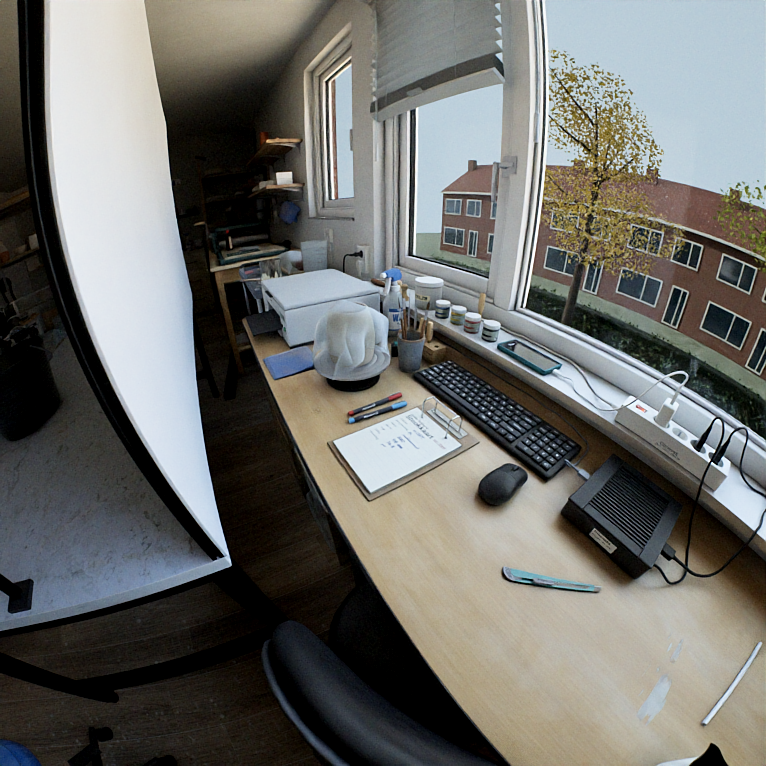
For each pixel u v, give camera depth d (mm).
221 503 1281
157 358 391
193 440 488
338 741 141
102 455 532
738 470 348
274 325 1039
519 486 482
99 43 106
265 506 1286
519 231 709
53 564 297
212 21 715
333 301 960
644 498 402
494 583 364
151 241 508
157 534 398
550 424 649
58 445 540
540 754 158
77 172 142
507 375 831
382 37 689
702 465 347
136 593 319
